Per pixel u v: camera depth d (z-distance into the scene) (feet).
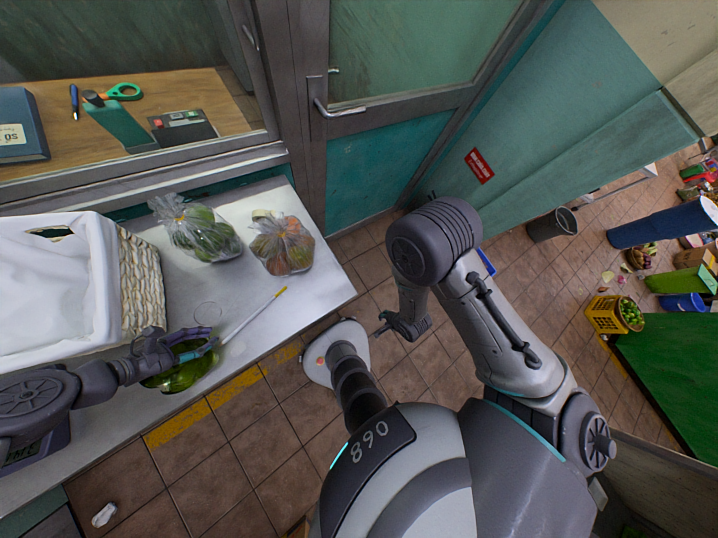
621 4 1.754
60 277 1.102
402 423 0.623
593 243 7.946
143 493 2.918
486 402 0.647
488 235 3.814
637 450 3.631
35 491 0.996
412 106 2.122
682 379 5.426
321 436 3.713
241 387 3.567
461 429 0.621
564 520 0.435
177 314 1.344
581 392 0.614
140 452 3.016
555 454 0.515
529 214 3.049
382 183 3.513
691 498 3.277
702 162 12.256
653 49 1.735
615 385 6.220
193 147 1.352
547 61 2.257
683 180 12.724
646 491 3.889
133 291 1.114
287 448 3.525
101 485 2.827
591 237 8.019
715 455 5.645
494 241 6.380
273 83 1.206
